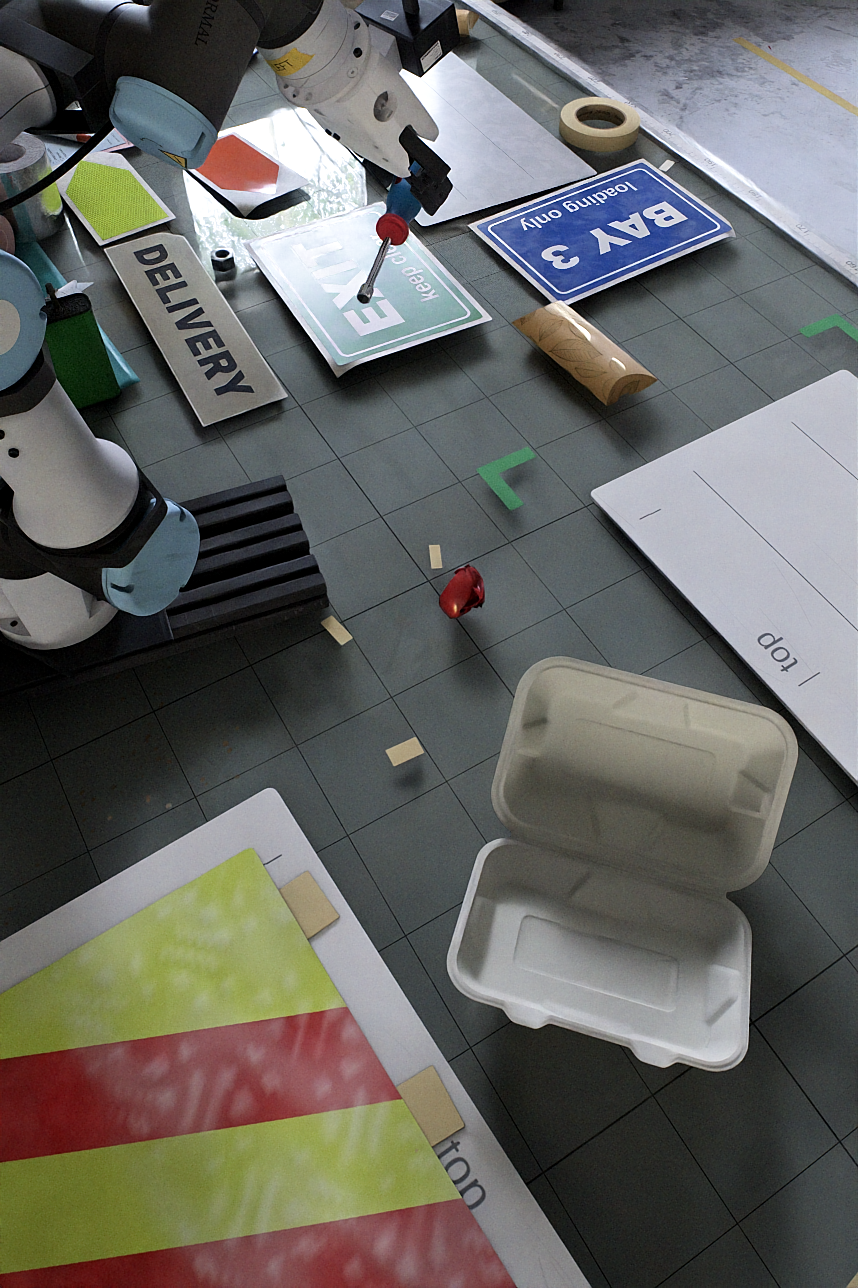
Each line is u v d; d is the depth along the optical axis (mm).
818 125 3152
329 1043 671
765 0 3727
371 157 688
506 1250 601
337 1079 657
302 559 872
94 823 779
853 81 3343
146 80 503
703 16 3624
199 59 507
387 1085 655
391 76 618
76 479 575
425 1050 671
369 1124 641
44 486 565
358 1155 631
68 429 549
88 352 985
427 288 1152
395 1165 628
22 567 737
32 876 752
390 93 631
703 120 3151
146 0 1645
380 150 659
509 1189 621
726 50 3458
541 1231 607
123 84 510
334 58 592
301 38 566
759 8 3681
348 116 628
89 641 812
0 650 806
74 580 658
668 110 3186
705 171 1332
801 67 3394
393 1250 599
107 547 621
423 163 674
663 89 3271
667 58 3409
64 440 549
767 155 3030
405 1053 669
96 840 770
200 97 515
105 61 517
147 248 1192
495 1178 625
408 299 1139
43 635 788
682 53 3435
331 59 591
